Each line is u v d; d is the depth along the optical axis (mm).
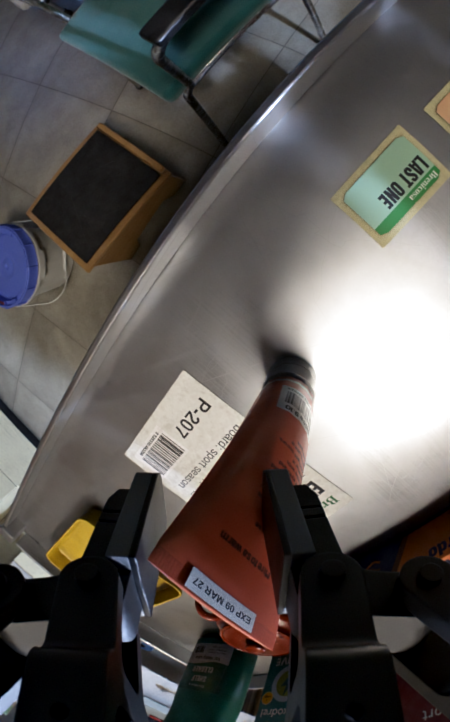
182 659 385
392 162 147
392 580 55
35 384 1564
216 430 235
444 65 118
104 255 992
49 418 1618
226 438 235
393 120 140
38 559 379
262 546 95
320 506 83
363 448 210
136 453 265
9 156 1173
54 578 57
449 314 167
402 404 192
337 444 214
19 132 1120
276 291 191
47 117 1068
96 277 1254
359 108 143
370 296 177
